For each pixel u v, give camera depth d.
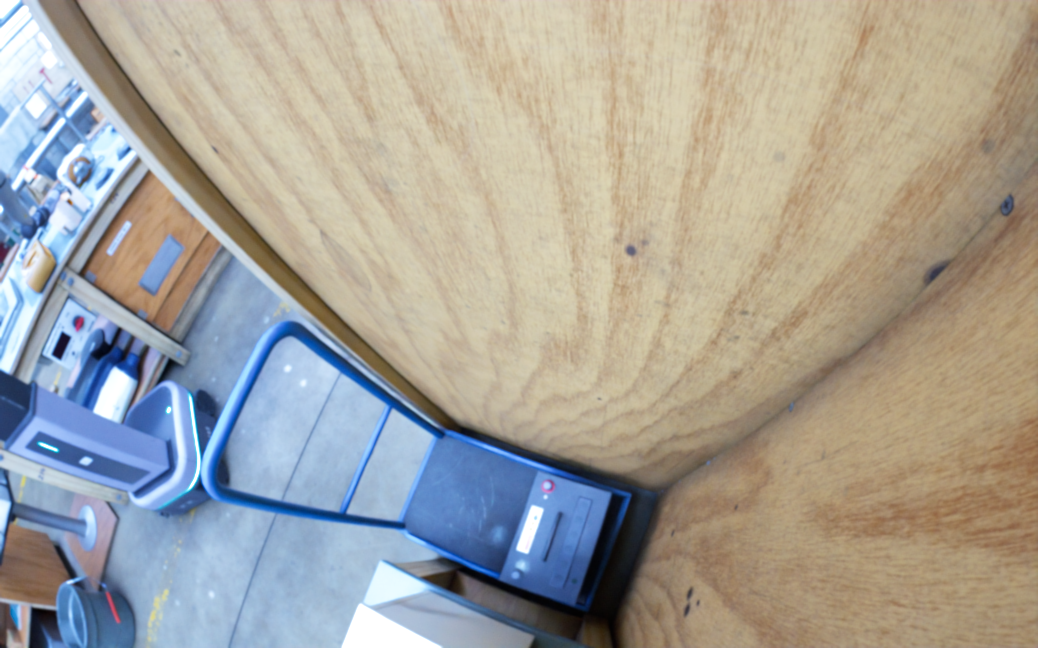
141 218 1.273
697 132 0.166
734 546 0.372
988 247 0.120
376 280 0.460
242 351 1.581
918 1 0.073
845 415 0.241
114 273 1.209
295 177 0.318
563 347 0.435
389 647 0.483
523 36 0.153
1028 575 0.056
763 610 0.247
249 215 0.429
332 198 0.330
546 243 0.285
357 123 0.235
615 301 0.318
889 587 0.129
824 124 0.134
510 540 1.043
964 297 0.136
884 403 0.194
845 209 0.163
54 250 0.963
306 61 0.196
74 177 1.057
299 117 0.244
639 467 0.878
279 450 1.368
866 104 0.117
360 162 0.272
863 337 0.233
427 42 0.168
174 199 1.404
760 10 0.107
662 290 0.283
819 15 0.098
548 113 0.187
